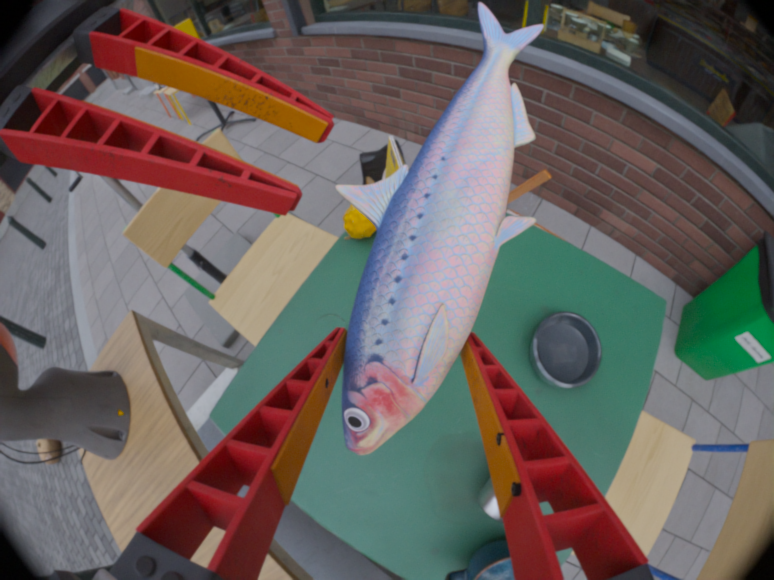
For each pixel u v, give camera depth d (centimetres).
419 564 28.2
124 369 53.1
